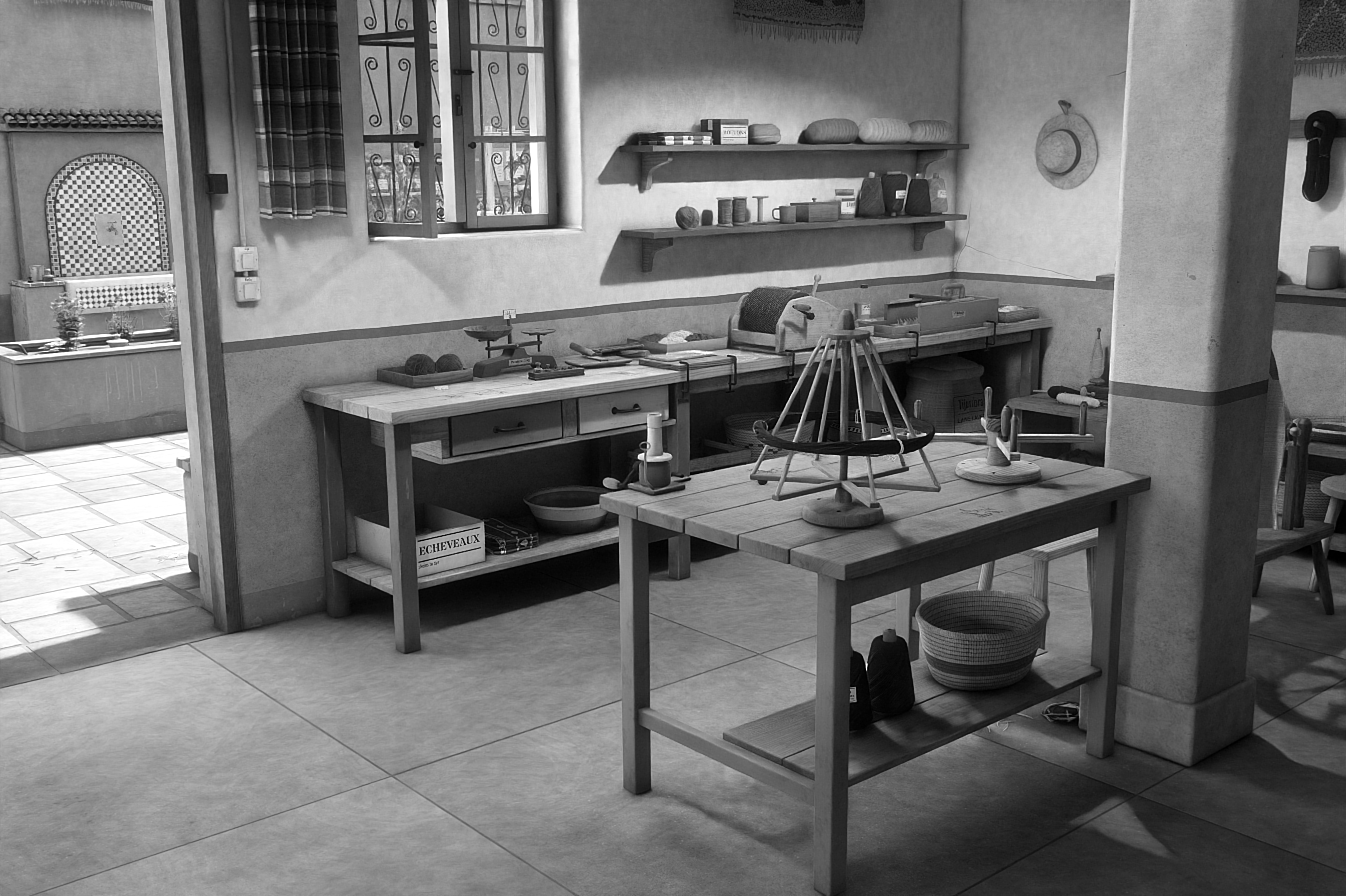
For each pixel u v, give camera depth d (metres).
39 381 7.399
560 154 5.299
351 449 4.749
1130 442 3.508
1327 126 5.240
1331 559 5.265
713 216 5.674
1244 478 3.486
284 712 3.907
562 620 4.654
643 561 3.282
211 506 4.504
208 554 4.715
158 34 4.420
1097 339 6.071
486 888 2.959
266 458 4.551
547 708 3.916
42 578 5.176
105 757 3.625
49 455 7.327
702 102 5.547
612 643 4.431
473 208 5.092
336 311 4.638
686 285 5.635
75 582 5.125
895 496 3.243
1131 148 3.393
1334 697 3.943
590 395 4.632
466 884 2.976
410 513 4.286
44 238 10.823
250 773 3.522
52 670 4.255
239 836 3.195
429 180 4.492
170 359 7.844
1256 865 3.024
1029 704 3.323
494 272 5.024
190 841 3.175
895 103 6.295
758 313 5.349
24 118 10.475
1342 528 5.355
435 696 4.010
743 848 3.119
